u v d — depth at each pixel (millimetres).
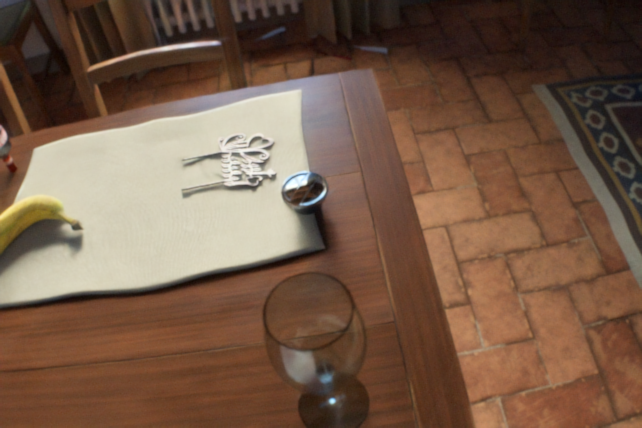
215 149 790
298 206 663
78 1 1068
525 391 1277
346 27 2217
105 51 2190
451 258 1557
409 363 552
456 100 2002
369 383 543
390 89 2080
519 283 1477
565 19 2310
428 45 2250
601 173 1691
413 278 618
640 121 1830
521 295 1453
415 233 658
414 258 635
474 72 2102
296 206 663
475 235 1599
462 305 1457
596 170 1702
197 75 2287
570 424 1203
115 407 549
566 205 1632
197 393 553
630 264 1466
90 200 753
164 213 721
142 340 601
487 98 1993
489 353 1355
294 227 680
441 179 1756
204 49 1162
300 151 767
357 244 657
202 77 2272
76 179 786
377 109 813
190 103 874
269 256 654
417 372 544
